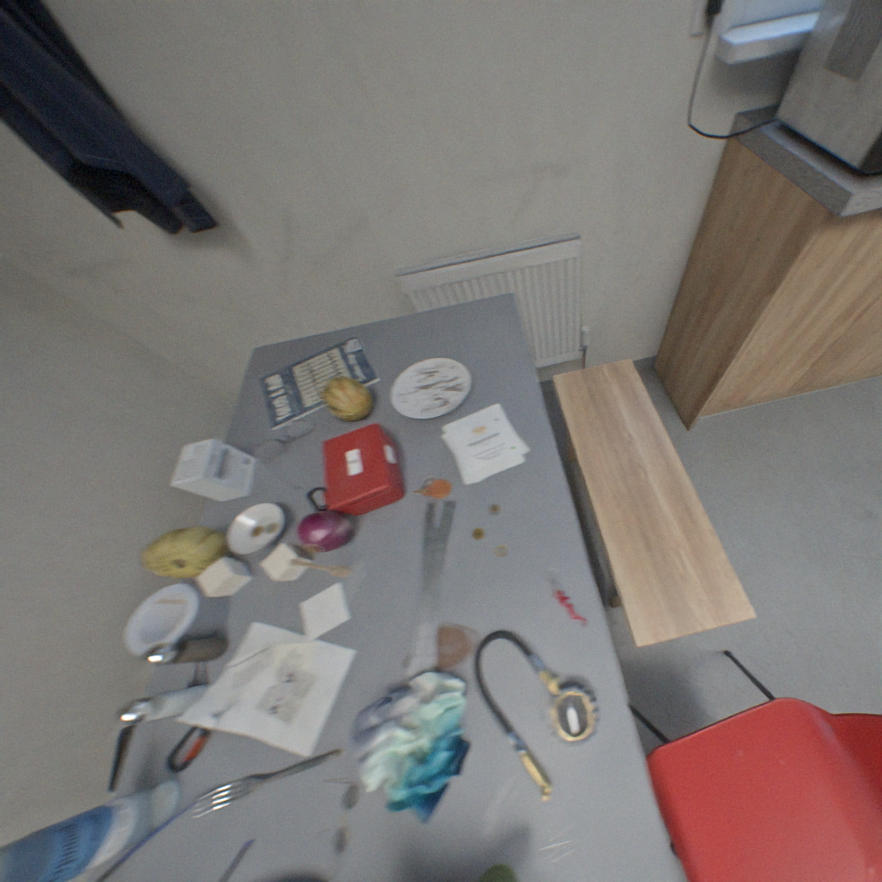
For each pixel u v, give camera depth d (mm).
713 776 571
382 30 594
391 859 355
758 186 799
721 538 1219
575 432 949
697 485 1325
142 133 638
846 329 1028
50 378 781
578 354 1341
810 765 574
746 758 581
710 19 654
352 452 535
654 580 742
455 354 720
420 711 391
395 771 368
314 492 582
